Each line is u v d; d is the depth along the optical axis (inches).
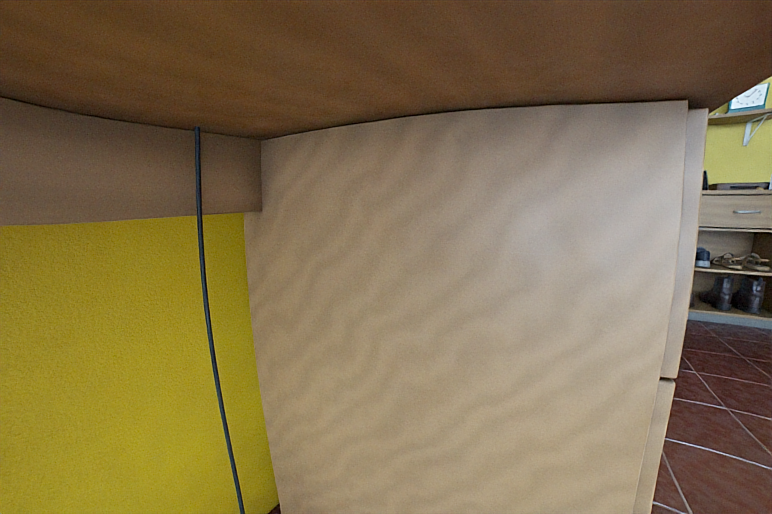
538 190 10.76
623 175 9.44
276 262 16.71
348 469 16.54
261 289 17.53
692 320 67.91
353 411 15.71
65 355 11.92
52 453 11.78
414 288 13.35
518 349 11.73
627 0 4.47
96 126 9.67
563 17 5.06
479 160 11.54
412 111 12.01
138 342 14.54
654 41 5.58
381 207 13.56
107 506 13.42
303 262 15.85
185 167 12.78
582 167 10.00
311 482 18.20
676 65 6.49
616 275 9.92
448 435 13.49
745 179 70.05
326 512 18.07
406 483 14.89
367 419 15.38
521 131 10.73
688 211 9.19
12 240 10.52
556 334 11.04
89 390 12.67
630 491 10.29
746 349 52.64
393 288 13.78
